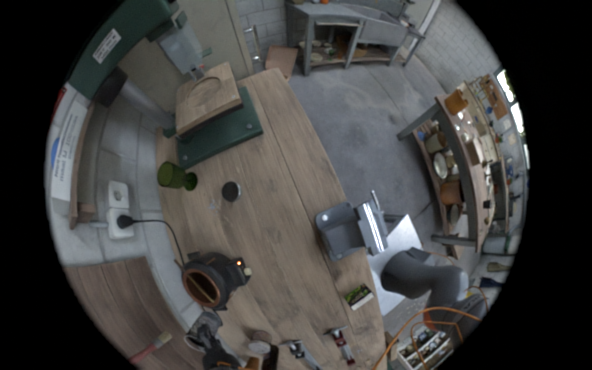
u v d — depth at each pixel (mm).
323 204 458
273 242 441
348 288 394
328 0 874
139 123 432
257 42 465
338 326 357
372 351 284
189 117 327
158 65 308
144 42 182
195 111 329
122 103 306
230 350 320
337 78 1598
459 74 957
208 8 212
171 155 518
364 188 1323
